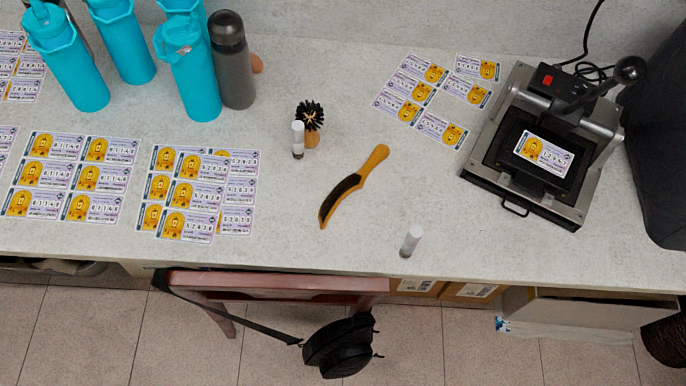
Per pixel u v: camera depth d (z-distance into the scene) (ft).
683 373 5.702
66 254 3.069
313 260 3.170
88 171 3.323
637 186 3.524
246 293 3.442
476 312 5.834
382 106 3.734
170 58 2.927
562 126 3.335
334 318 5.681
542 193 3.267
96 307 5.540
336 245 3.226
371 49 3.971
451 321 5.766
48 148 3.375
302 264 3.153
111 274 5.712
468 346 5.655
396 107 3.740
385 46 3.996
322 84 3.784
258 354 5.449
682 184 3.117
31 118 3.468
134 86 3.649
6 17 3.839
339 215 3.320
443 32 3.878
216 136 3.515
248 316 5.620
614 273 3.284
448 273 3.199
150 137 3.472
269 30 3.924
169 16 3.263
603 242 3.377
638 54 4.012
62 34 2.942
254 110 3.635
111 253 3.093
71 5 3.771
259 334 5.543
